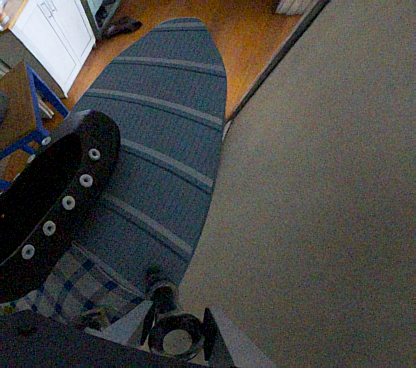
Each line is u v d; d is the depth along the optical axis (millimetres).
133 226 184
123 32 520
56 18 428
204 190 114
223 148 335
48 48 593
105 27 582
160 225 159
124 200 188
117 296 202
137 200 176
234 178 203
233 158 230
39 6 343
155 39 88
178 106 108
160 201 156
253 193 122
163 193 151
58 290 270
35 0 310
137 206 177
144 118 145
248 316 69
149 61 109
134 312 71
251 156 142
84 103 199
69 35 552
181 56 78
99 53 714
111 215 203
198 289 199
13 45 539
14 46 547
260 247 85
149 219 168
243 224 134
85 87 891
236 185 187
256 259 87
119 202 193
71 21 470
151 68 112
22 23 403
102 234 215
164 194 151
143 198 170
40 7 350
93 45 698
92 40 634
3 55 660
